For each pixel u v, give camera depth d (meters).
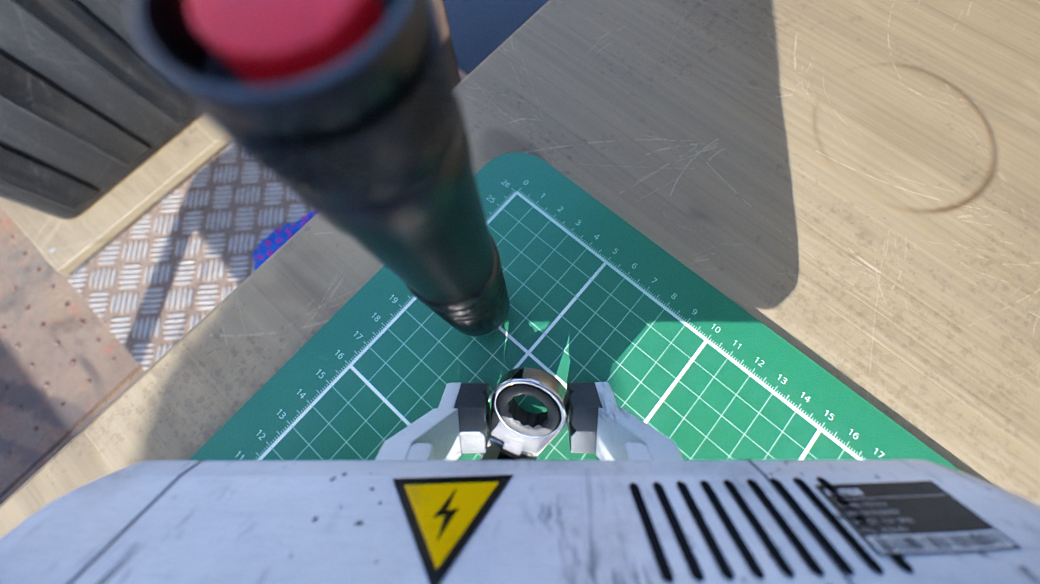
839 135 0.175
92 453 0.146
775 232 0.164
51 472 0.144
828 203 0.167
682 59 0.188
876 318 0.153
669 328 0.150
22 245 1.113
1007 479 0.137
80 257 0.782
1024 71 0.182
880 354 0.149
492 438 0.133
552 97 0.184
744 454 0.138
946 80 0.182
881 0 0.195
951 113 0.177
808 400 0.142
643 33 0.193
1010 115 0.176
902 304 0.154
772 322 0.154
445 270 0.066
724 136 0.176
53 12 0.597
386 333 0.152
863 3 0.195
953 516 0.070
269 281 0.162
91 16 0.631
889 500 0.074
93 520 0.072
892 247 0.161
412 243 0.053
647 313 0.152
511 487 0.078
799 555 0.064
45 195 0.727
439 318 0.153
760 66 0.186
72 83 0.666
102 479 0.082
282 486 0.079
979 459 0.139
